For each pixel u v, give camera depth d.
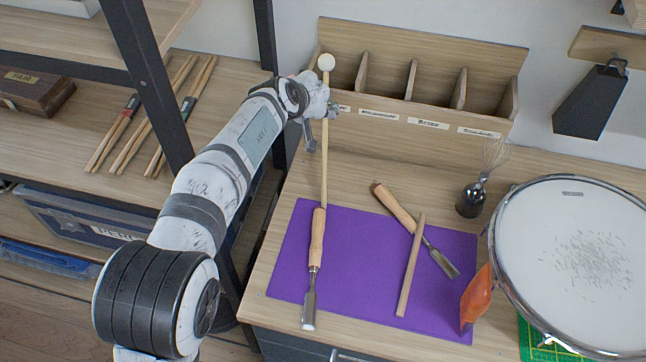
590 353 0.711
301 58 1.125
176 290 0.380
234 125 0.586
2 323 1.769
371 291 0.925
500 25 0.920
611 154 1.119
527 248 0.818
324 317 0.894
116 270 0.390
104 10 0.509
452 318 0.890
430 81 1.065
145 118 1.012
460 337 0.867
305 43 1.085
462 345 0.860
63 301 1.829
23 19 0.630
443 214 1.041
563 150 1.150
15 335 1.741
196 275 0.398
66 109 1.051
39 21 0.627
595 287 0.771
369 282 0.937
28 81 1.021
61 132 1.006
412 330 0.876
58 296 1.842
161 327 0.375
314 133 1.131
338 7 0.983
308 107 0.834
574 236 0.833
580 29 0.873
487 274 0.750
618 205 0.875
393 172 1.115
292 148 1.430
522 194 0.891
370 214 1.038
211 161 0.498
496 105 1.072
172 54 1.174
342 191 1.080
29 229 1.330
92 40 0.599
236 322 1.645
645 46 0.851
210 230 0.453
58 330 1.756
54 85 1.019
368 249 0.983
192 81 1.110
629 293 0.764
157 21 0.624
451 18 0.936
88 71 0.606
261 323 0.889
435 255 0.962
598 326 0.730
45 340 1.731
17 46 0.602
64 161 0.955
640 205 0.872
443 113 0.971
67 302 1.827
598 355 0.708
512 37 0.935
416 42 0.989
